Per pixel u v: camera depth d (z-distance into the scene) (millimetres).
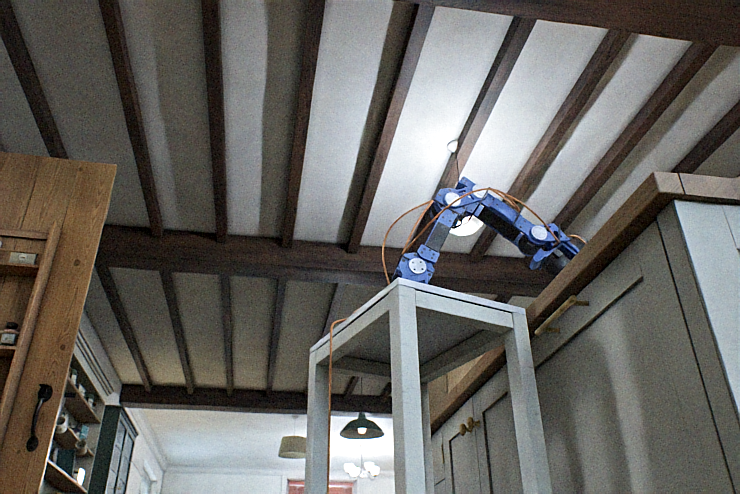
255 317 5740
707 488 832
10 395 2123
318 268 4491
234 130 3541
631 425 1025
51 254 2418
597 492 1109
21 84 3120
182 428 9083
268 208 4215
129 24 2907
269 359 6510
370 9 2844
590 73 3095
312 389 1466
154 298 5389
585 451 1160
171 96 3308
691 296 893
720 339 838
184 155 3729
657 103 3267
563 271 1222
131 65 3121
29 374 2223
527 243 1606
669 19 2636
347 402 7674
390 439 9714
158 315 5691
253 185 3991
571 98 3272
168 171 3861
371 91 3286
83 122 3477
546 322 1246
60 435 4731
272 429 9158
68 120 3462
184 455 10592
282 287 5037
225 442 9821
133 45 3013
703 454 844
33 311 2274
